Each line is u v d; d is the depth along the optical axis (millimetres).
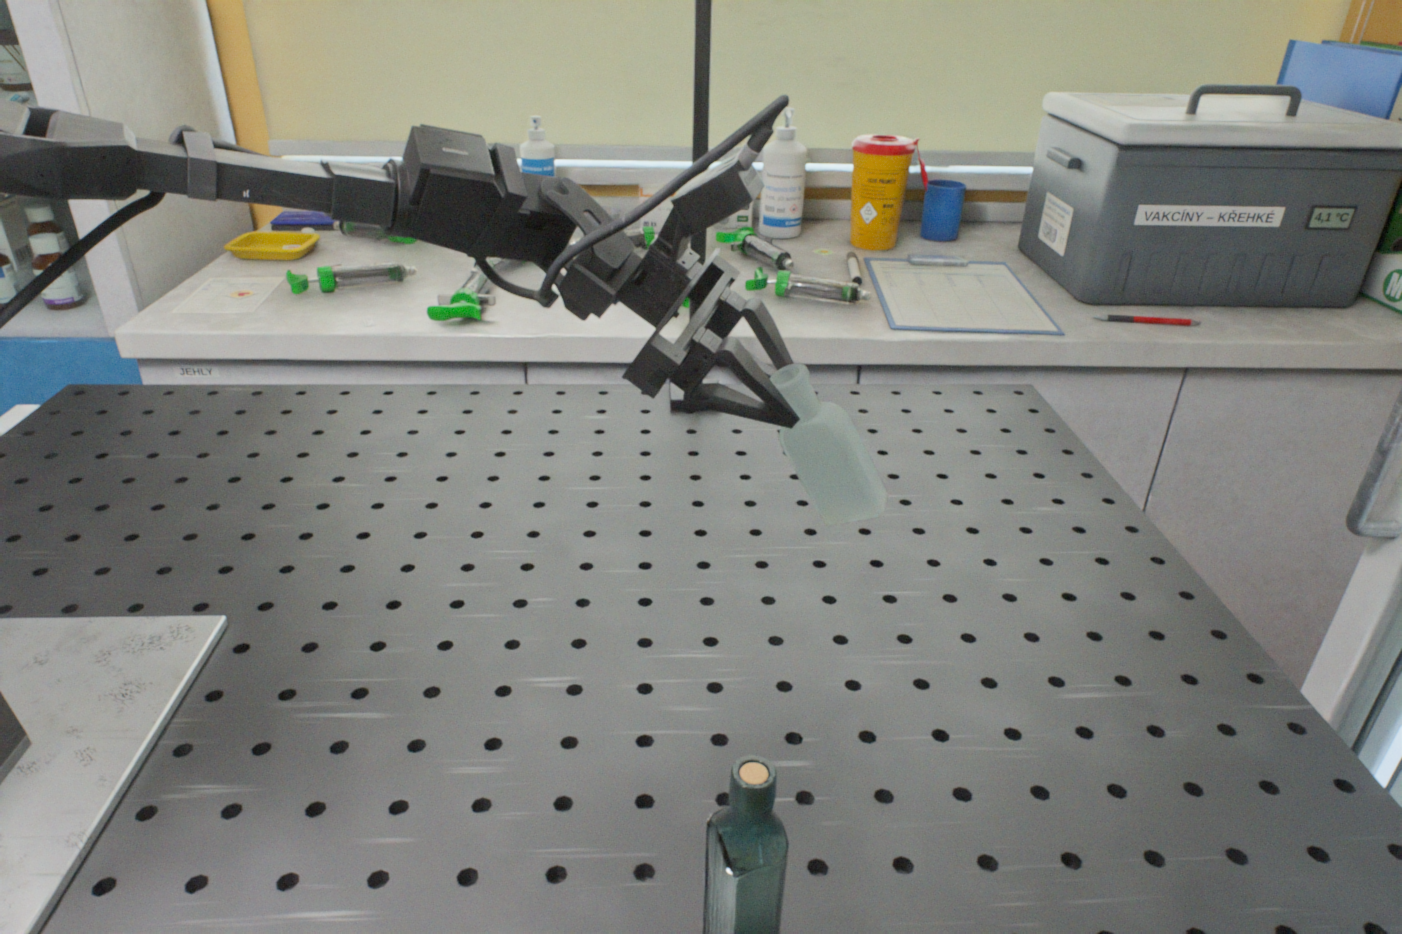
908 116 1608
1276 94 1257
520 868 537
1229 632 739
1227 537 1378
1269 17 1547
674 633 724
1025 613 755
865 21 1533
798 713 651
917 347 1192
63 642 685
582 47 1541
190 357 1172
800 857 548
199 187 496
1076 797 591
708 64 916
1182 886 536
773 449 992
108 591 755
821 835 562
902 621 743
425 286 1324
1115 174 1227
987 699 667
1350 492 1345
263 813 567
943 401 1107
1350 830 573
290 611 737
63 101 1162
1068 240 1355
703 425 1038
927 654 708
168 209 1372
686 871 538
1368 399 1271
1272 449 1306
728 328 652
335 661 688
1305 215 1253
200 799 575
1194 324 1244
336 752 623
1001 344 1193
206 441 982
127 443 974
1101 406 1266
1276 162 1217
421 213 558
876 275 1399
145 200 519
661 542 833
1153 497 1340
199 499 881
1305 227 1260
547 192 593
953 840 561
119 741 602
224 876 529
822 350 1191
